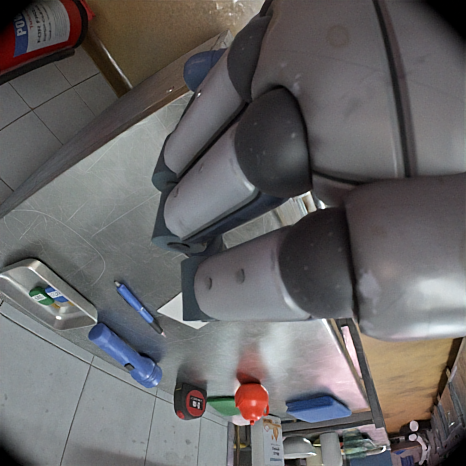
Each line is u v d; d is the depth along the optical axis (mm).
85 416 438
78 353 475
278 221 258
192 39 848
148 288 331
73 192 235
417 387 3254
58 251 289
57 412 397
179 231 65
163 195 74
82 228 265
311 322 378
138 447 508
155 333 410
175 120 191
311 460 941
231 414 708
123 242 277
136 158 212
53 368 421
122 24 811
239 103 51
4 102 481
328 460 789
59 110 624
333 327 399
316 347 432
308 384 556
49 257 297
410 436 4882
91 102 751
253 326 388
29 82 555
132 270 308
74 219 257
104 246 282
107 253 289
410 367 2736
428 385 3228
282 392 594
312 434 869
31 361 392
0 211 318
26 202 243
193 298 57
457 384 2443
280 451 680
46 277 295
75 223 261
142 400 568
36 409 368
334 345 427
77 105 691
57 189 233
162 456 552
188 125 63
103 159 213
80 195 237
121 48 863
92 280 323
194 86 99
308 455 879
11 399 341
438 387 3330
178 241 71
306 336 406
